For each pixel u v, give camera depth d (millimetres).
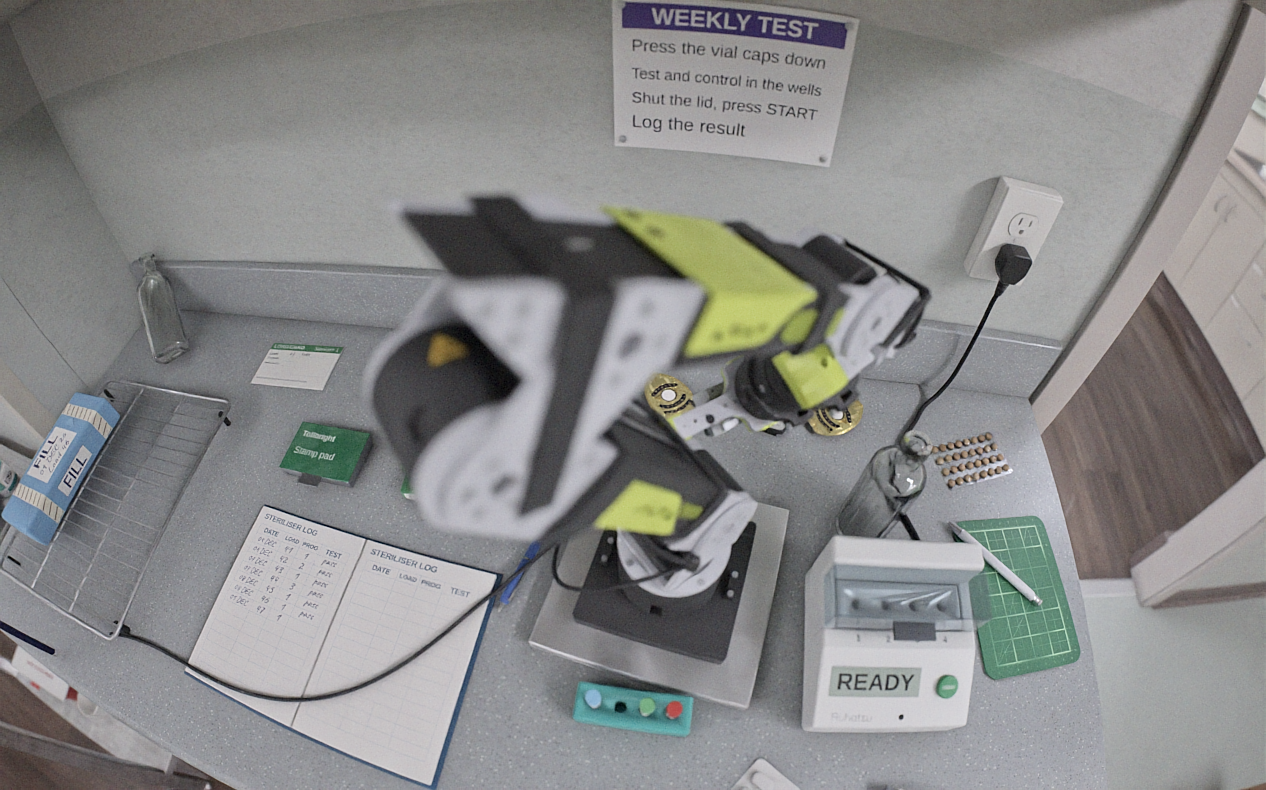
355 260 704
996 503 566
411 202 170
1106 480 1530
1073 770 363
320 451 616
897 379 683
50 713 1034
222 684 437
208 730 414
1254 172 1447
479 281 146
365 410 675
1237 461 1505
